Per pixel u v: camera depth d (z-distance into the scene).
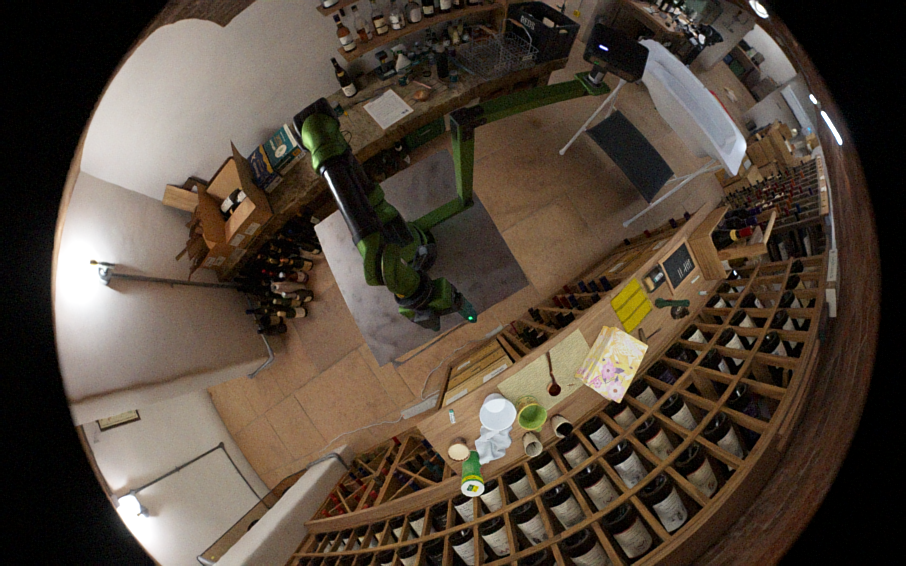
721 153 0.686
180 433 1.009
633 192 1.686
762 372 0.355
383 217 0.524
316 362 1.650
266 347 1.447
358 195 0.342
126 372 0.311
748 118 1.615
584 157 1.699
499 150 1.704
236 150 0.995
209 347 0.943
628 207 1.681
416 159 1.705
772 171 1.106
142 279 0.551
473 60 1.274
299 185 1.245
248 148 1.161
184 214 1.017
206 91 0.554
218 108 0.719
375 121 1.254
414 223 0.718
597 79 0.328
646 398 0.683
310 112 0.315
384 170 1.704
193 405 1.350
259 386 1.643
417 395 1.637
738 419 0.304
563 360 0.786
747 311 0.522
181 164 0.761
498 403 0.782
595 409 0.774
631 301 0.790
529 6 1.022
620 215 1.678
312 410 1.634
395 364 1.647
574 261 1.667
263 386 1.643
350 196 0.333
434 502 0.749
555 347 0.788
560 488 0.547
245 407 1.633
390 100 1.257
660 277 0.782
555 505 0.497
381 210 0.516
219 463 1.250
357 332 1.657
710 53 1.402
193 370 0.757
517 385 0.784
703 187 1.688
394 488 0.998
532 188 1.690
